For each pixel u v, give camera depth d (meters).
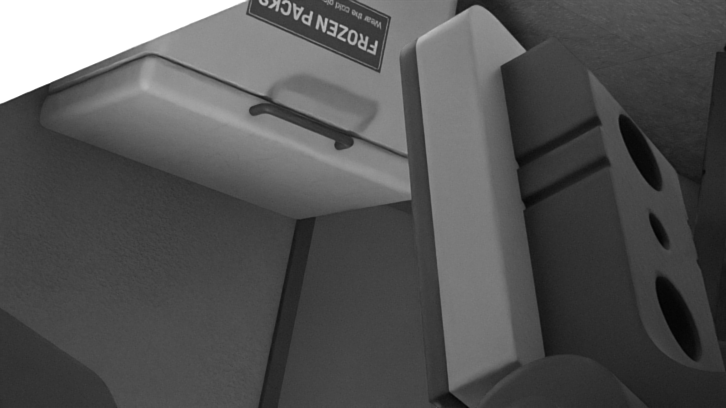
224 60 2.253
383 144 2.415
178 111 2.244
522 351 0.095
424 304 0.101
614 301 0.096
